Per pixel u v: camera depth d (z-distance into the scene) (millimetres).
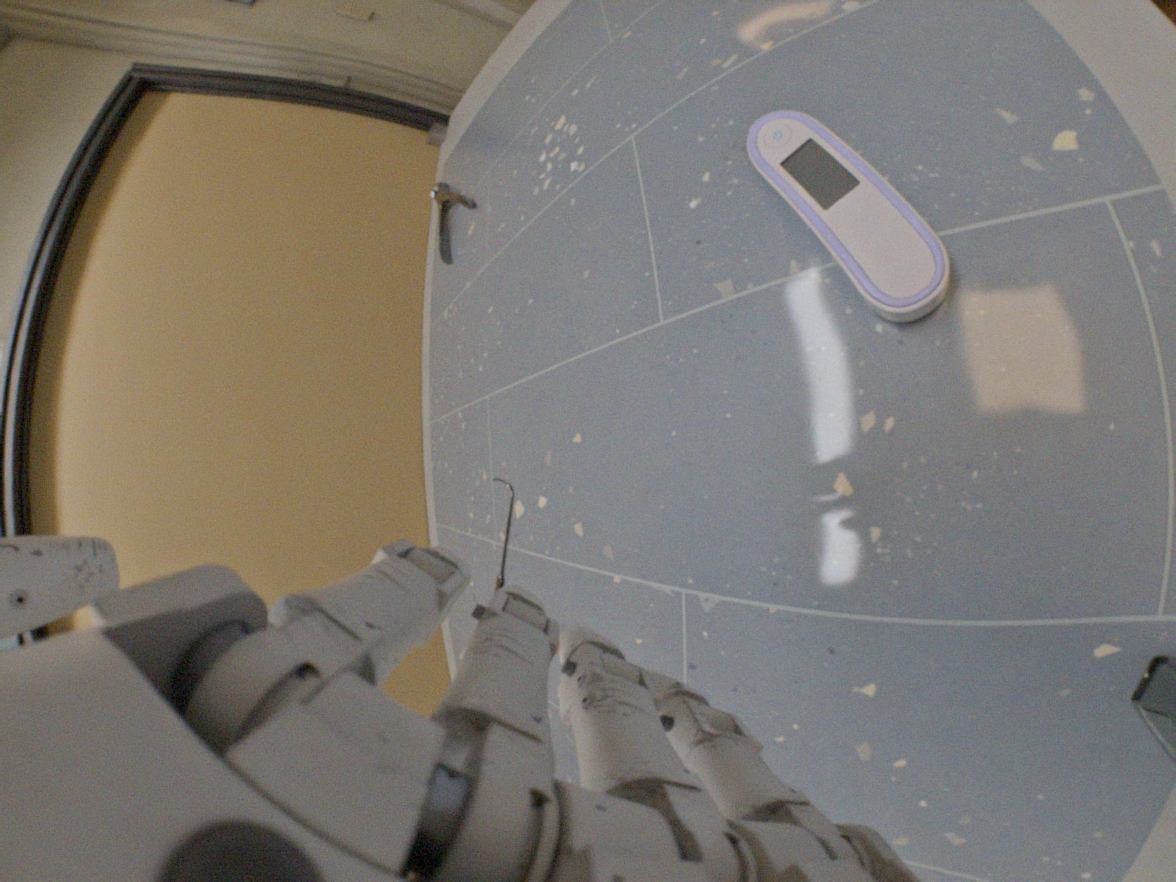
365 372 551
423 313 620
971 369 98
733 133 169
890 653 118
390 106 530
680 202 203
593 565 271
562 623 303
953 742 83
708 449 197
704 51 171
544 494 319
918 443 117
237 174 374
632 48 221
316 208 486
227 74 280
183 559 325
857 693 126
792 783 141
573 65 284
